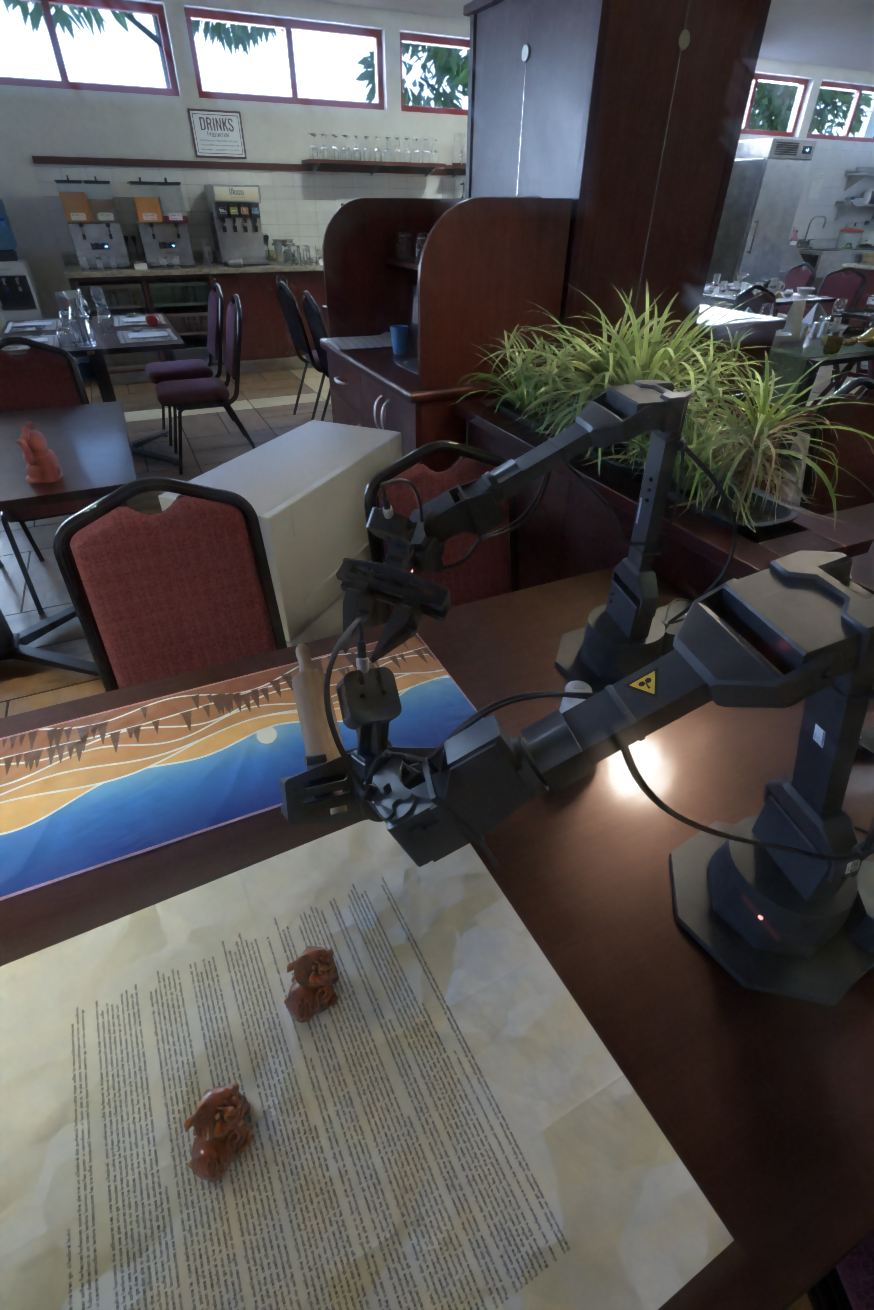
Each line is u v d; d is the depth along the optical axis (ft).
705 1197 1.589
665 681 1.412
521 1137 1.688
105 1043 1.867
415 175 20.540
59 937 2.135
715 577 4.031
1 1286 1.448
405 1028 1.908
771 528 4.034
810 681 1.270
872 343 11.091
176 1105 1.741
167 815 2.558
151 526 3.980
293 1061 1.832
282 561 5.182
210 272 17.666
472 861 2.394
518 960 2.082
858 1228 1.544
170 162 17.695
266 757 2.830
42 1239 1.514
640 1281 1.464
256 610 4.490
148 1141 1.674
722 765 2.817
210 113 17.525
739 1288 1.457
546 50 5.974
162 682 3.267
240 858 2.397
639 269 6.753
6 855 2.396
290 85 18.214
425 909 2.230
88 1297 1.435
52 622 7.801
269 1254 1.496
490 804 1.451
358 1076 1.802
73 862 2.373
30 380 8.109
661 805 1.768
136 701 3.142
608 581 4.182
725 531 4.018
